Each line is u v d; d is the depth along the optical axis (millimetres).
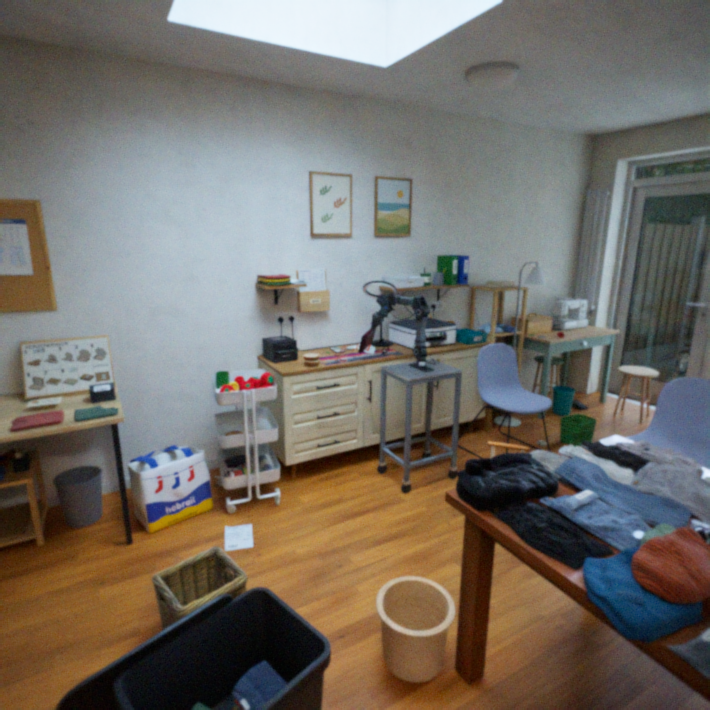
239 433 2819
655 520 1452
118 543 2547
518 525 1420
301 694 1425
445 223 3927
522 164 4209
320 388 3044
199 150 2882
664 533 1358
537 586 2243
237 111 2941
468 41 2378
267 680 1583
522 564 2393
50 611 2089
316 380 3074
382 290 3761
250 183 3074
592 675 1792
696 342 4251
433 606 1907
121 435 3015
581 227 4788
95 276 2753
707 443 2653
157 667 1476
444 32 2284
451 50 2492
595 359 4944
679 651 1000
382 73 2842
